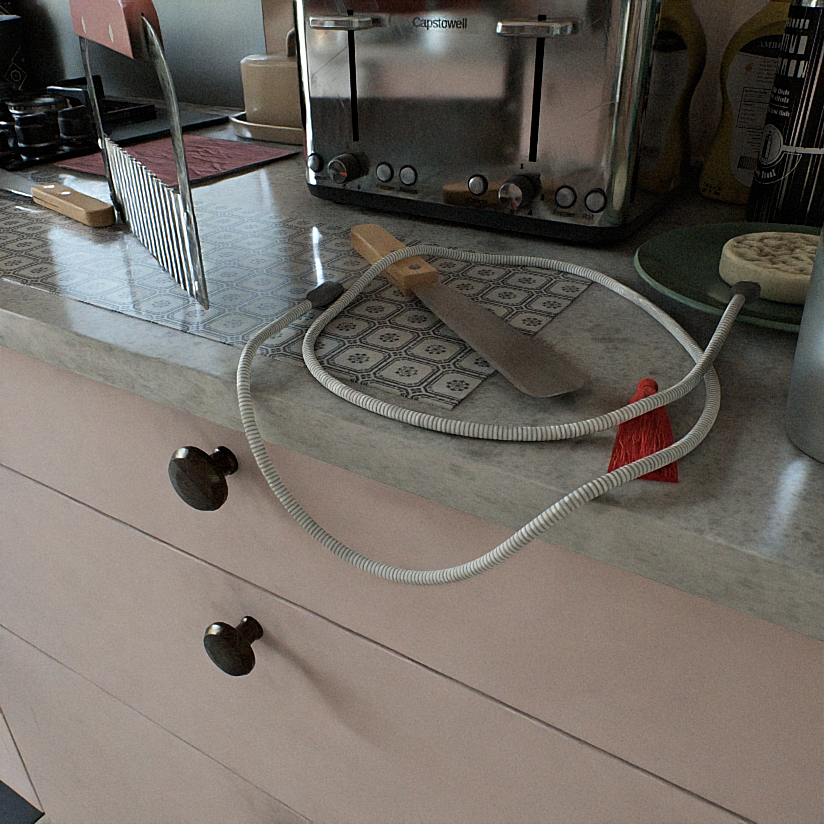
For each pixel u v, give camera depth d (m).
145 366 0.439
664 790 0.398
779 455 0.341
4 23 1.101
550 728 0.426
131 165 0.560
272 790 0.650
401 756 0.519
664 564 0.309
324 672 0.524
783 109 0.561
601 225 0.562
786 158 0.569
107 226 0.645
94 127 0.997
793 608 0.287
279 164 0.839
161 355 0.435
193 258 0.472
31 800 1.085
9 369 0.571
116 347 0.447
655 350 0.433
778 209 0.587
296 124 0.920
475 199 0.603
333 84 0.625
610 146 0.534
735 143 0.661
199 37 1.120
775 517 0.303
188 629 0.603
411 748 0.508
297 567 0.486
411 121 0.602
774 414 0.371
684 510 0.308
